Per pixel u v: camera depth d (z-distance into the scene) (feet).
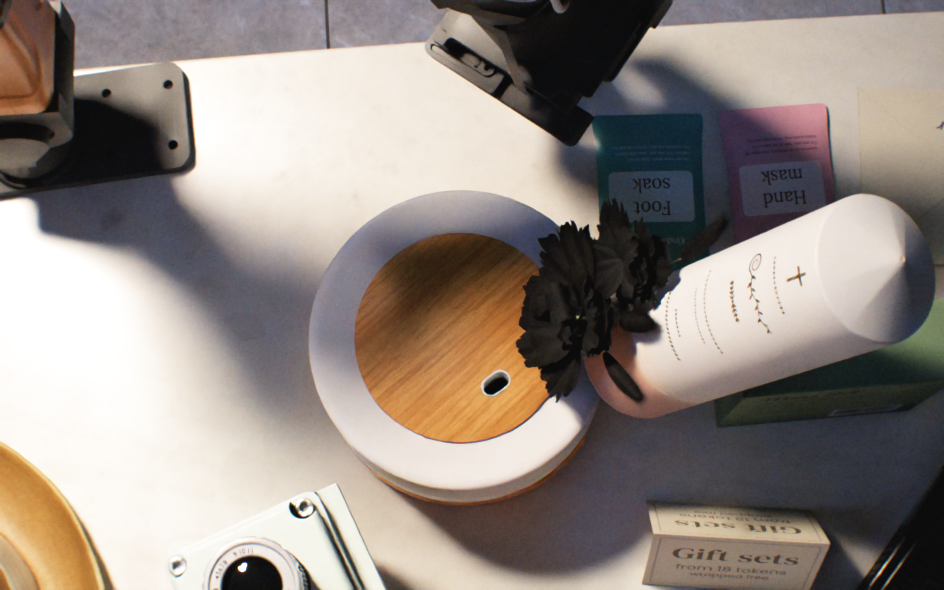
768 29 3.664
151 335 3.539
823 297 2.548
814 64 3.647
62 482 3.477
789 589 3.402
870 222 2.580
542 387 3.169
